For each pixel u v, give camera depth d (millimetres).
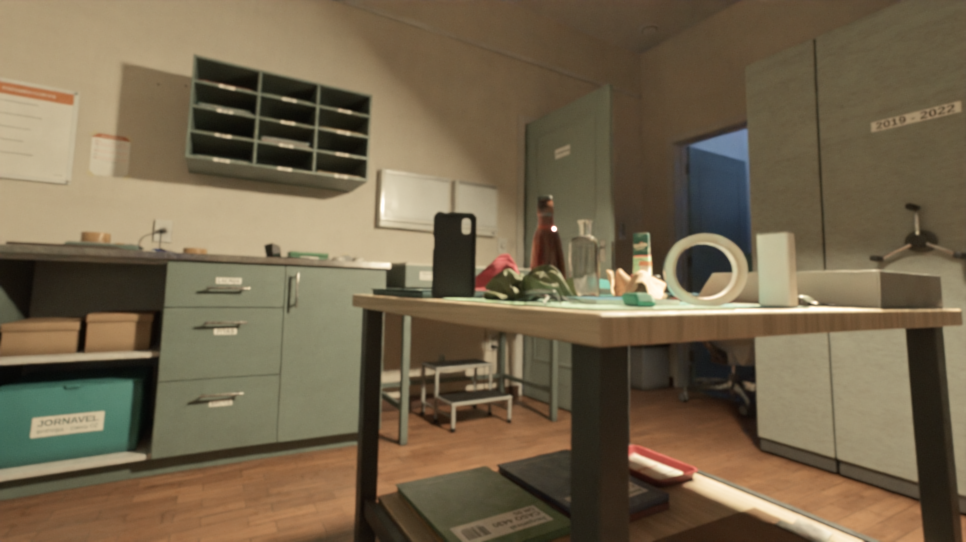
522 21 3551
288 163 2587
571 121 3031
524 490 990
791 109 2170
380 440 2254
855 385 1890
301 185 2607
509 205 3364
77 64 2174
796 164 2135
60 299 2061
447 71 3184
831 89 2034
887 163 1848
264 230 2530
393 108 2964
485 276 1072
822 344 1998
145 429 2011
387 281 2455
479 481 1032
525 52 3544
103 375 1872
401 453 2084
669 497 1038
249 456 1955
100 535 1366
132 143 2256
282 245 2571
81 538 1351
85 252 1664
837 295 759
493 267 1078
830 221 2002
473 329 3142
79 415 1708
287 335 2006
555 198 3126
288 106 2367
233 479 1760
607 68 3990
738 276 593
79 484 1679
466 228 3095
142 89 2293
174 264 1815
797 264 2104
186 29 2408
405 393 2215
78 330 1750
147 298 2219
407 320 2247
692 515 956
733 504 1011
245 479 1762
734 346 3095
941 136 1720
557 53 3709
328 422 2065
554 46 3699
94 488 1670
